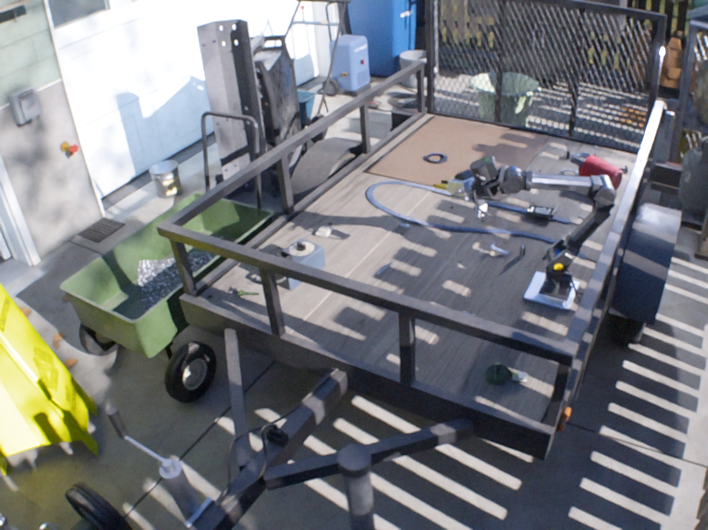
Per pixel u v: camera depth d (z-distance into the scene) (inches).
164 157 163.59
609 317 101.32
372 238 89.59
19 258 126.21
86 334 94.52
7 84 107.80
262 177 132.59
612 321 100.42
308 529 72.46
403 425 85.63
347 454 37.90
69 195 130.40
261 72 122.09
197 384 90.61
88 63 131.92
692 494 70.82
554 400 56.75
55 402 76.11
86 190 134.39
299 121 152.75
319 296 79.14
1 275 122.76
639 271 80.95
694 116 114.68
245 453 60.93
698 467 74.19
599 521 69.79
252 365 97.29
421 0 208.85
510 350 68.98
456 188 70.91
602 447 79.30
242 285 82.21
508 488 75.52
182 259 76.93
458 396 63.26
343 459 37.59
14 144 113.63
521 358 67.71
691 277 108.77
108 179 148.31
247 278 83.46
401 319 59.69
